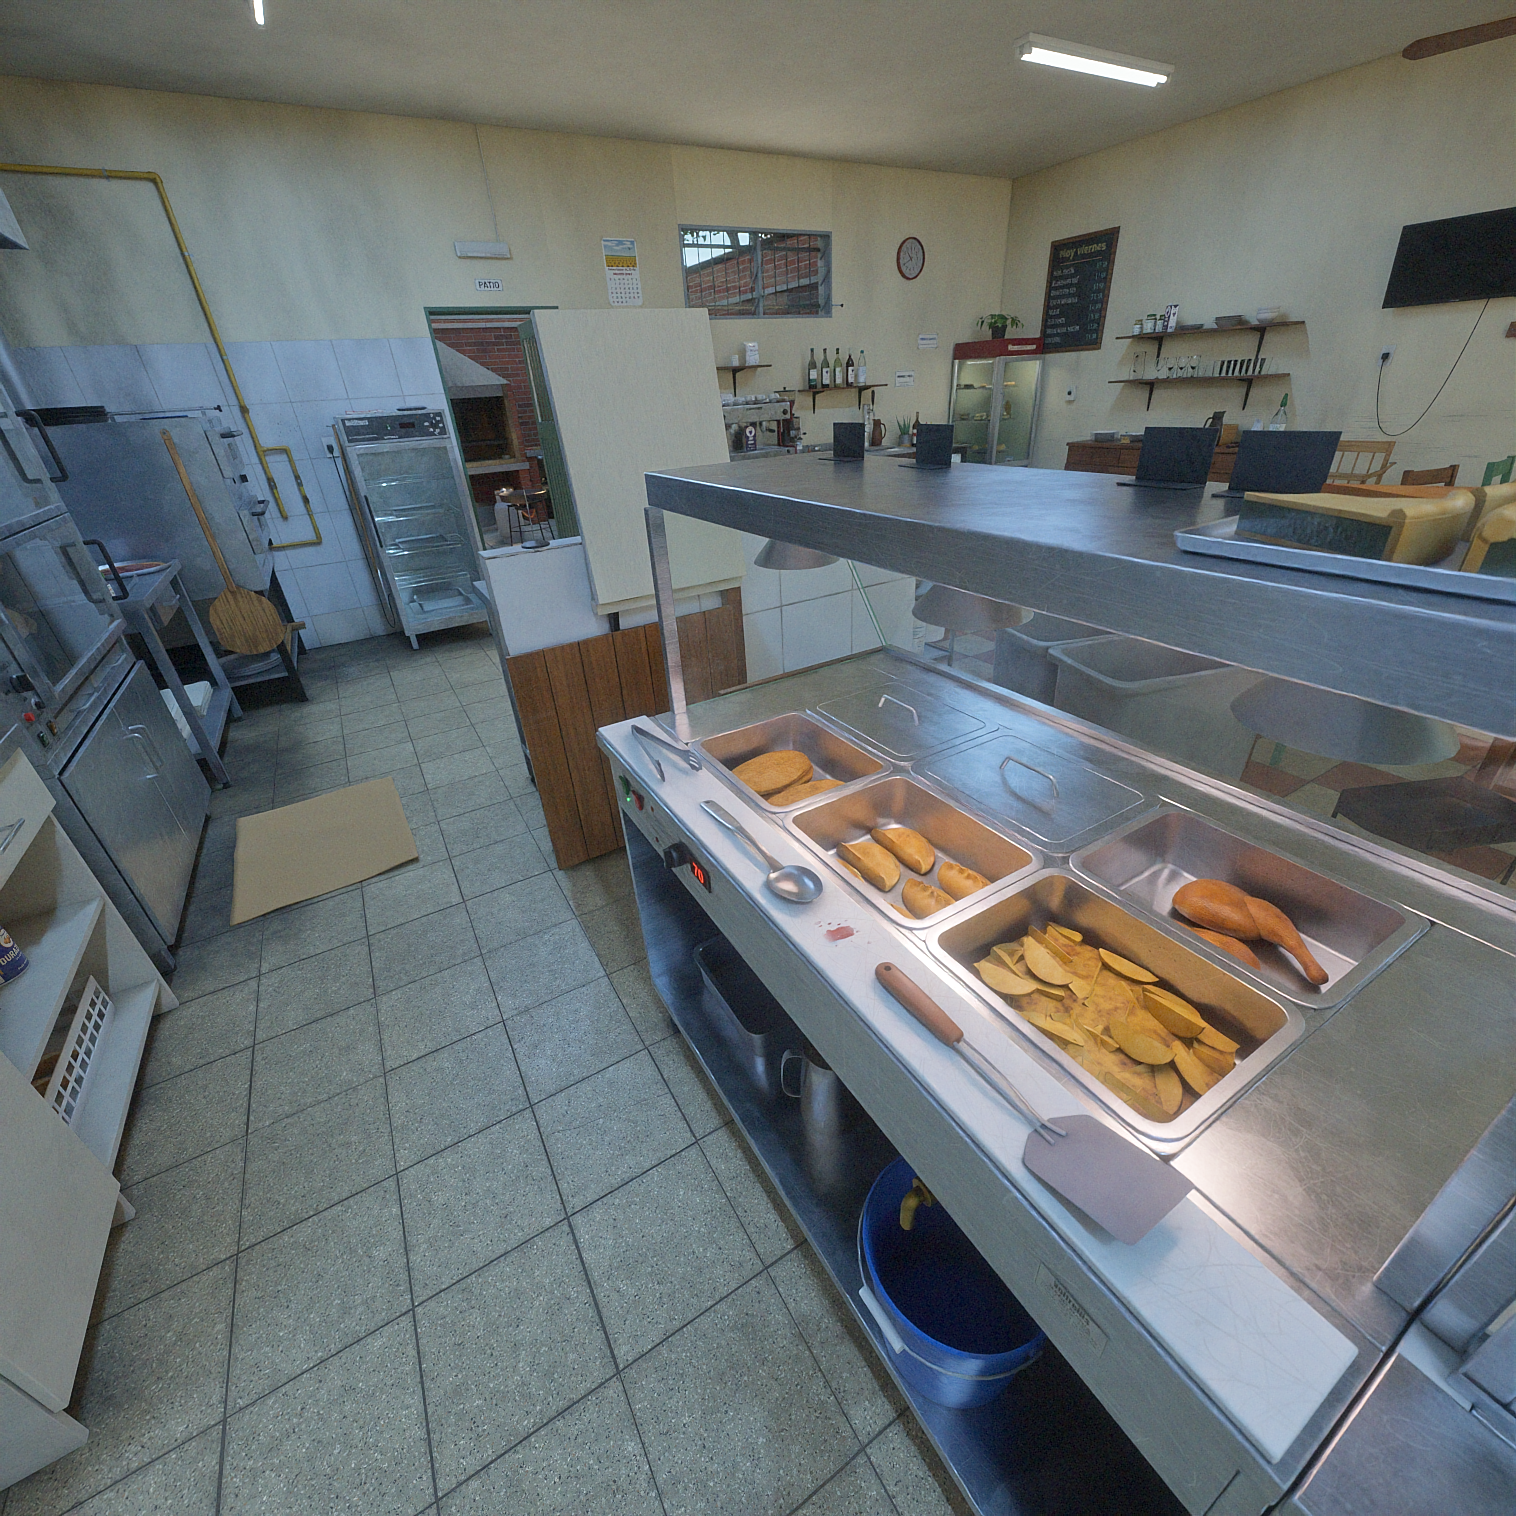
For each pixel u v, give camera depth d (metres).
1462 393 4.249
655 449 2.055
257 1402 1.182
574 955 2.081
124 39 3.075
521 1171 1.509
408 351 4.522
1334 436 0.652
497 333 8.783
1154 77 4.030
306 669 4.531
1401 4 3.498
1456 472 3.823
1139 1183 0.544
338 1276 1.346
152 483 3.318
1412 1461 0.426
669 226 5.016
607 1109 1.628
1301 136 4.535
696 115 4.348
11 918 1.702
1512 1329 0.420
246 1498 1.078
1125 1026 0.761
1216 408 5.416
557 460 5.760
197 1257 1.391
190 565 3.511
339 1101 1.687
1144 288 5.607
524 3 2.993
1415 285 4.219
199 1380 1.213
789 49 3.560
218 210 3.846
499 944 2.142
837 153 5.257
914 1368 0.968
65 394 3.820
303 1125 1.635
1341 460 4.684
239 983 2.059
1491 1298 0.442
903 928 0.863
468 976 2.029
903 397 6.600
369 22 3.064
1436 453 4.425
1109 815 1.040
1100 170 5.632
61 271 3.644
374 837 2.705
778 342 5.767
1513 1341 0.422
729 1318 1.250
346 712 3.850
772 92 4.075
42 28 2.950
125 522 3.324
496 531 8.865
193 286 3.912
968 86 4.169
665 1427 1.123
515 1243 1.381
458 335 8.580
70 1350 1.148
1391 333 4.442
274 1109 1.678
